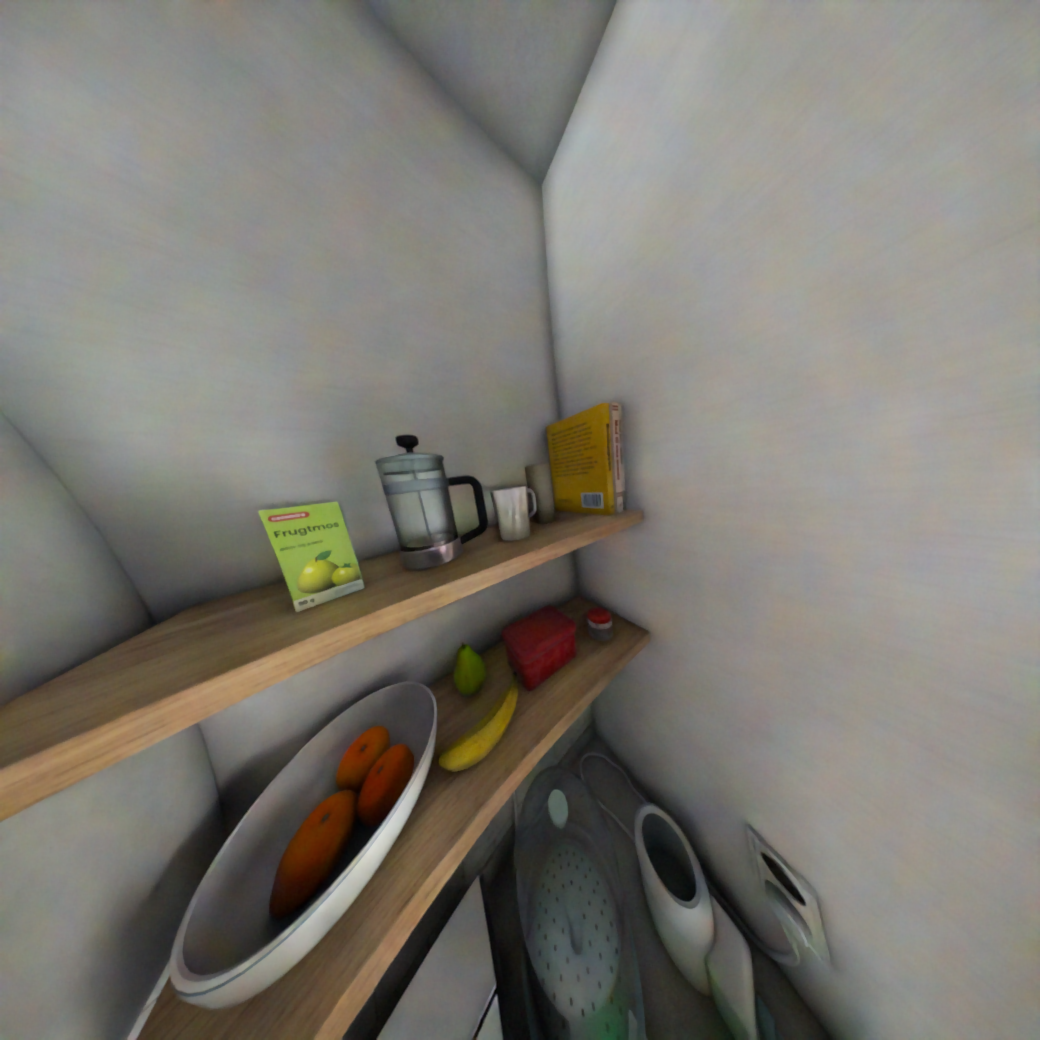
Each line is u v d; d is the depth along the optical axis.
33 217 0.291
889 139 0.280
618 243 0.466
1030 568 0.265
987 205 0.254
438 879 0.299
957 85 0.263
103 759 0.171
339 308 0.392
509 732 0.400
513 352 0.574
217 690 0.186
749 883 0.555
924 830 0.357
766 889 0.510
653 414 0.463
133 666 0.223
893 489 0.293
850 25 0.296
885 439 0.290
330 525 0.270
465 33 0.435
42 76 0.298
